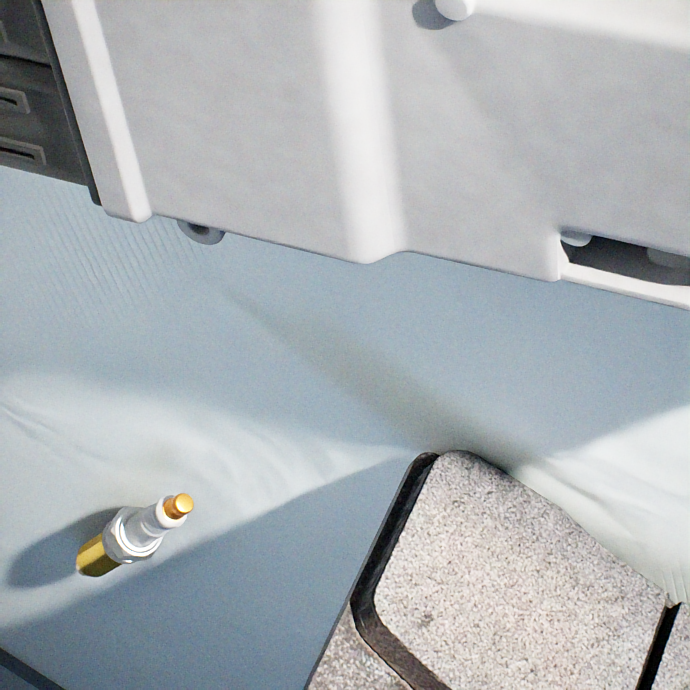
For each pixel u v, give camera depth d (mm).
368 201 344
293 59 322
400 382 454
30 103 358
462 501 451
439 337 435
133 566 575
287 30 317
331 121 329
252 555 542
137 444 521
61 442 536
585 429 440
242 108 336
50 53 342
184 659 609
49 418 529
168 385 493
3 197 459
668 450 434
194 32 326
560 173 326
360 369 456
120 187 362
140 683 634
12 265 479
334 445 485
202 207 361
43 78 352
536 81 312
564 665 443
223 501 526
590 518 465
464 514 450
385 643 432
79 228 456
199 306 462
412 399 457
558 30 302
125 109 348
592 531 469
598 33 299
